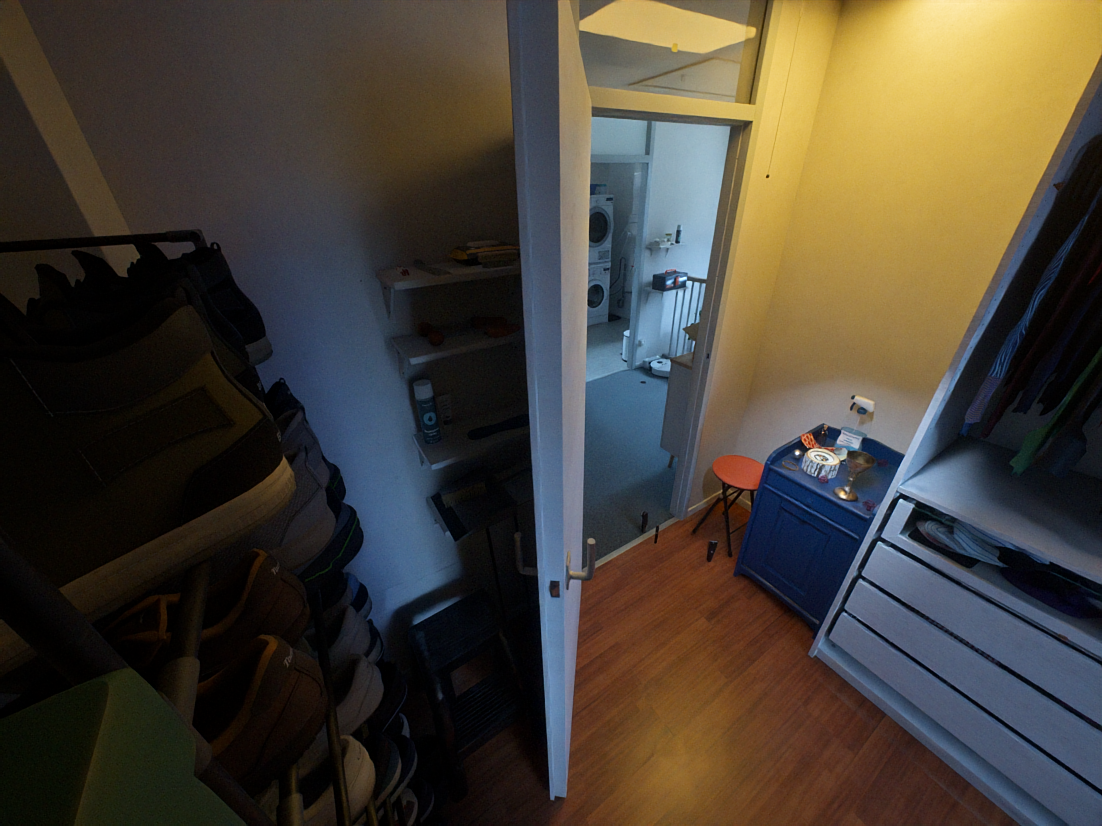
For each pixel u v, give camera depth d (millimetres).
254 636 355
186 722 185
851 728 1497
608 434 3341
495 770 1418
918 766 1395
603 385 4180
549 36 418
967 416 1130
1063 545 1053
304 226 914
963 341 1054
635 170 5400
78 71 671
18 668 333
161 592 378
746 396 2302
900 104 1453
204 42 731
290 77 807
